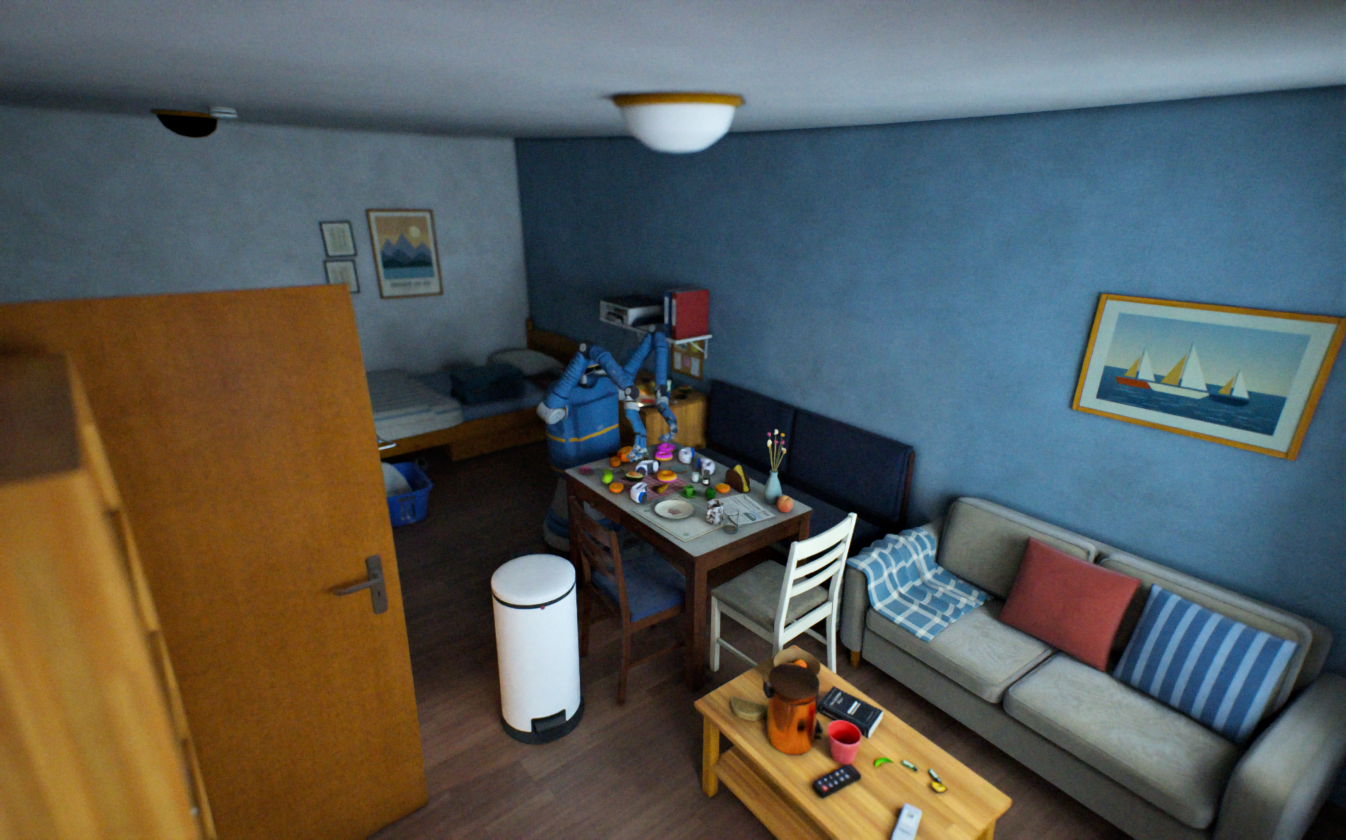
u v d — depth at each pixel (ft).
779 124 11.184
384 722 8.359
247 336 6.342
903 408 12.562
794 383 14.503
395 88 6.044
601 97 6.204
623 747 9.886
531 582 9.543
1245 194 8.505
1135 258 9.411
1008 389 11.025
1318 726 7.986
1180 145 8.850
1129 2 2.703
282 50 4.039
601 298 19.685
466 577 13.787
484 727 10.246
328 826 8.344
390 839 8.715
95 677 3.770
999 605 10.728
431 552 14.665
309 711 7.761
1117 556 9.637
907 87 5.565
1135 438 9.868
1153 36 3.572
